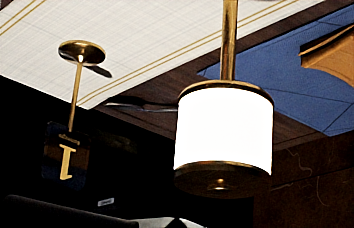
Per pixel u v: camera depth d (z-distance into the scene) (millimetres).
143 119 1039
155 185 1596
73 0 728
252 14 724
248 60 823
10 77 923
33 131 2099
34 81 931
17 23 784
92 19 765
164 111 968
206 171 498
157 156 1625
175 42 799
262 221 1770
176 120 1031
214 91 522
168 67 862
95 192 1681
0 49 852
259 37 773
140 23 765
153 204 1575
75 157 790
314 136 1046
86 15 757
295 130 1029
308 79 857
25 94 2252
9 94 2373
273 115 982
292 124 1008
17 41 828
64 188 767
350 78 795
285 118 988
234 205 1763
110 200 1559
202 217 1672
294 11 710
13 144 2194
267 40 777
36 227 85
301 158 1736
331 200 1607
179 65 855
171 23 759
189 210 1648
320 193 1643
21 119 2208
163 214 1588
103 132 1748
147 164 1597
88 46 815
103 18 761
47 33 804
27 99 2223
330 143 1673
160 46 812
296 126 1014
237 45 795
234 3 594
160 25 765
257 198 1815
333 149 1658
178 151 526
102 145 1730
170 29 772
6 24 788
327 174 1646
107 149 1704
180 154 521
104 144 1724
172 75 886
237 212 1764
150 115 1021
